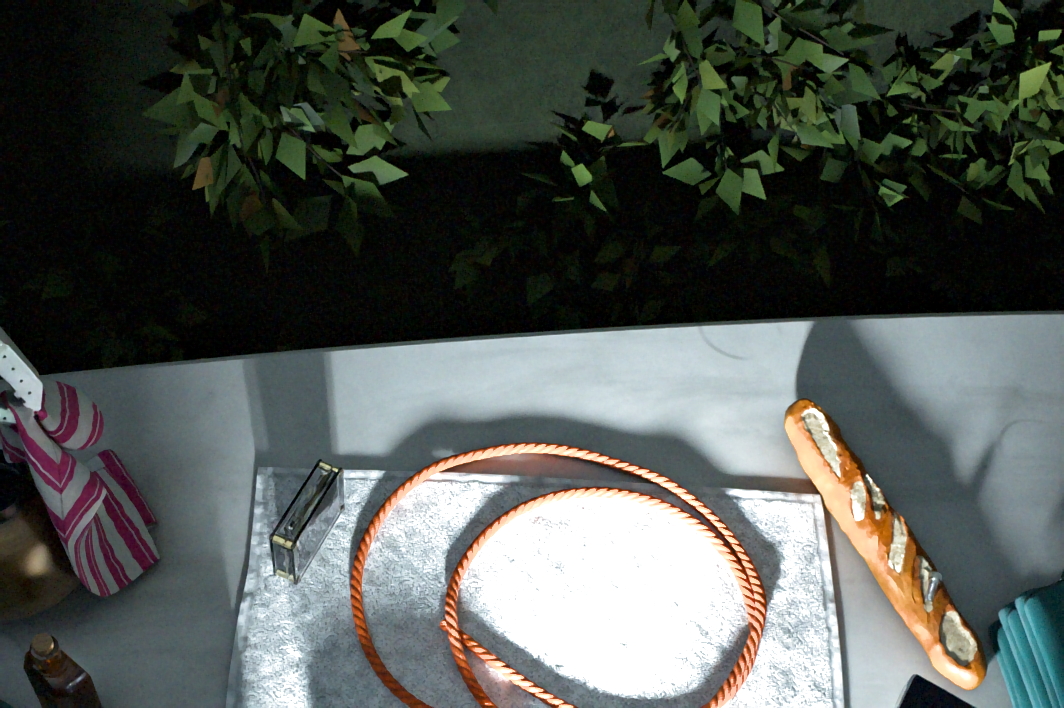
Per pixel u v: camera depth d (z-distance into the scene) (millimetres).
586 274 1292
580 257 1292
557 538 939
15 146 1150
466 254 1230
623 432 984
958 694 886
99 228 1217
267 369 1014
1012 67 1089
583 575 925
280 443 983
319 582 925
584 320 1434
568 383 1005
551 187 1246
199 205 1239
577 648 900
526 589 921
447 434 985
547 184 1245
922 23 1097
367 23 1068
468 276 1200
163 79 1104
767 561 929
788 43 1034
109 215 1209
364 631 899
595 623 908
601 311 1423
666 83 997
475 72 1128
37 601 875
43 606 882
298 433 987
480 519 946
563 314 1245
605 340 1023
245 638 907
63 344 1390
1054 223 1242
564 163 1172
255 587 924
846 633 908
